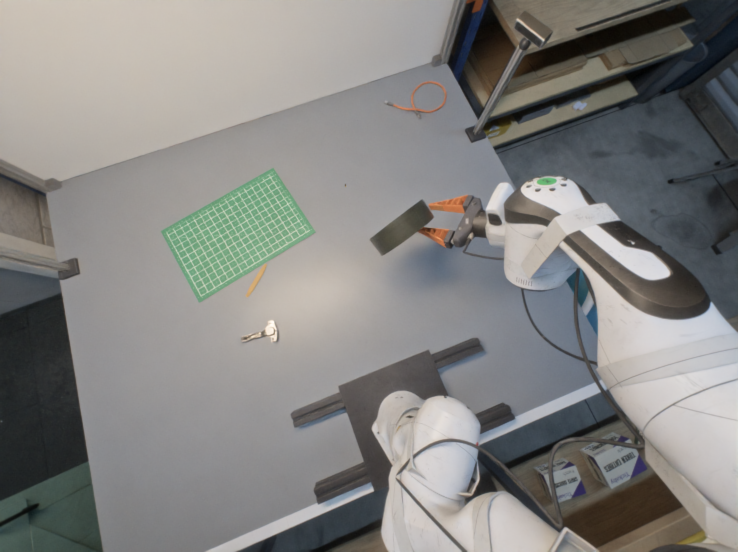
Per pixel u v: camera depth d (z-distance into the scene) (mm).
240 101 947
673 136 2036
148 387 837
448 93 1054
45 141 840
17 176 885
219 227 941
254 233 936
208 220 946
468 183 975
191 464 794
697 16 1936
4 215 1058
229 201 960
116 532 760
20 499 790
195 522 764
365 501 1555
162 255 923
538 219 353
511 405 824
